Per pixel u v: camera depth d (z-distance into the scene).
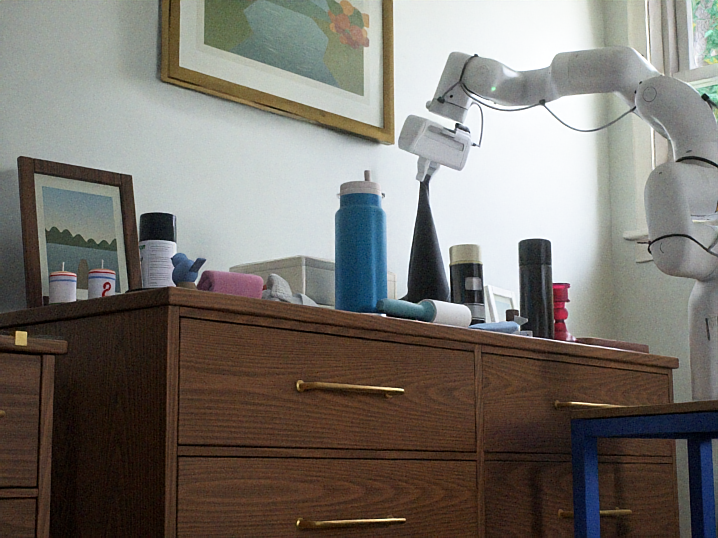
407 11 2.943
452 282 2.486
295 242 2.582
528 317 2.451
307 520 1.869
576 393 2.445
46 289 1.983
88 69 2.241
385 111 2.803
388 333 2.051
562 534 2.357
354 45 2.757
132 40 2.323
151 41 2.356
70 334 1.855
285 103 2.562
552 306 2.465
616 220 3.513
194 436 1.727
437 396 2.127
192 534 1.705
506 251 3.133
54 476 1.842
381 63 2.820
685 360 3.329
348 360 1.973
